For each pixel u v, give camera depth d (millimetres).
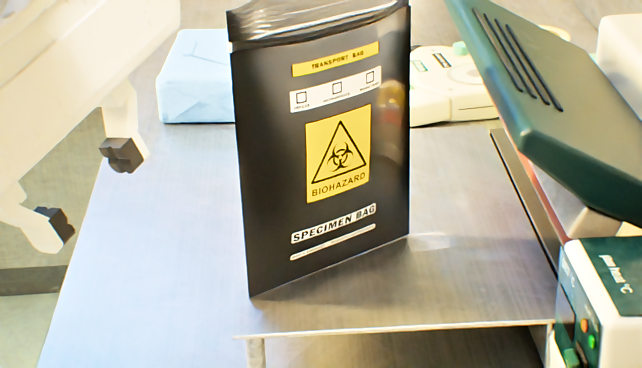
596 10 1408
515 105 689
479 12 879
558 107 728
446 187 900
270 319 734
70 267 921
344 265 794
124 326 839
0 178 471
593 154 673
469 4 887
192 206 1012
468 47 821
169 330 831
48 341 825
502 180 908
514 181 905
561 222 710
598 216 688
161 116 1182
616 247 666
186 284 890
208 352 804
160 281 895
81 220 2357
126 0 526
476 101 1155
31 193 2319
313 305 747
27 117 482
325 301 751
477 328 820
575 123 719
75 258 934
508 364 779
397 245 817
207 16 1524
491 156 951
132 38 529
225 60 1192
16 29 460
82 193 2326
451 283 767
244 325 729
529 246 810
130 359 800
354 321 728
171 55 1217
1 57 473
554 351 716
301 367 783
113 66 520
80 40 504
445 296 752
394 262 795
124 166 547
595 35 1396
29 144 483
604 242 671
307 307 746
